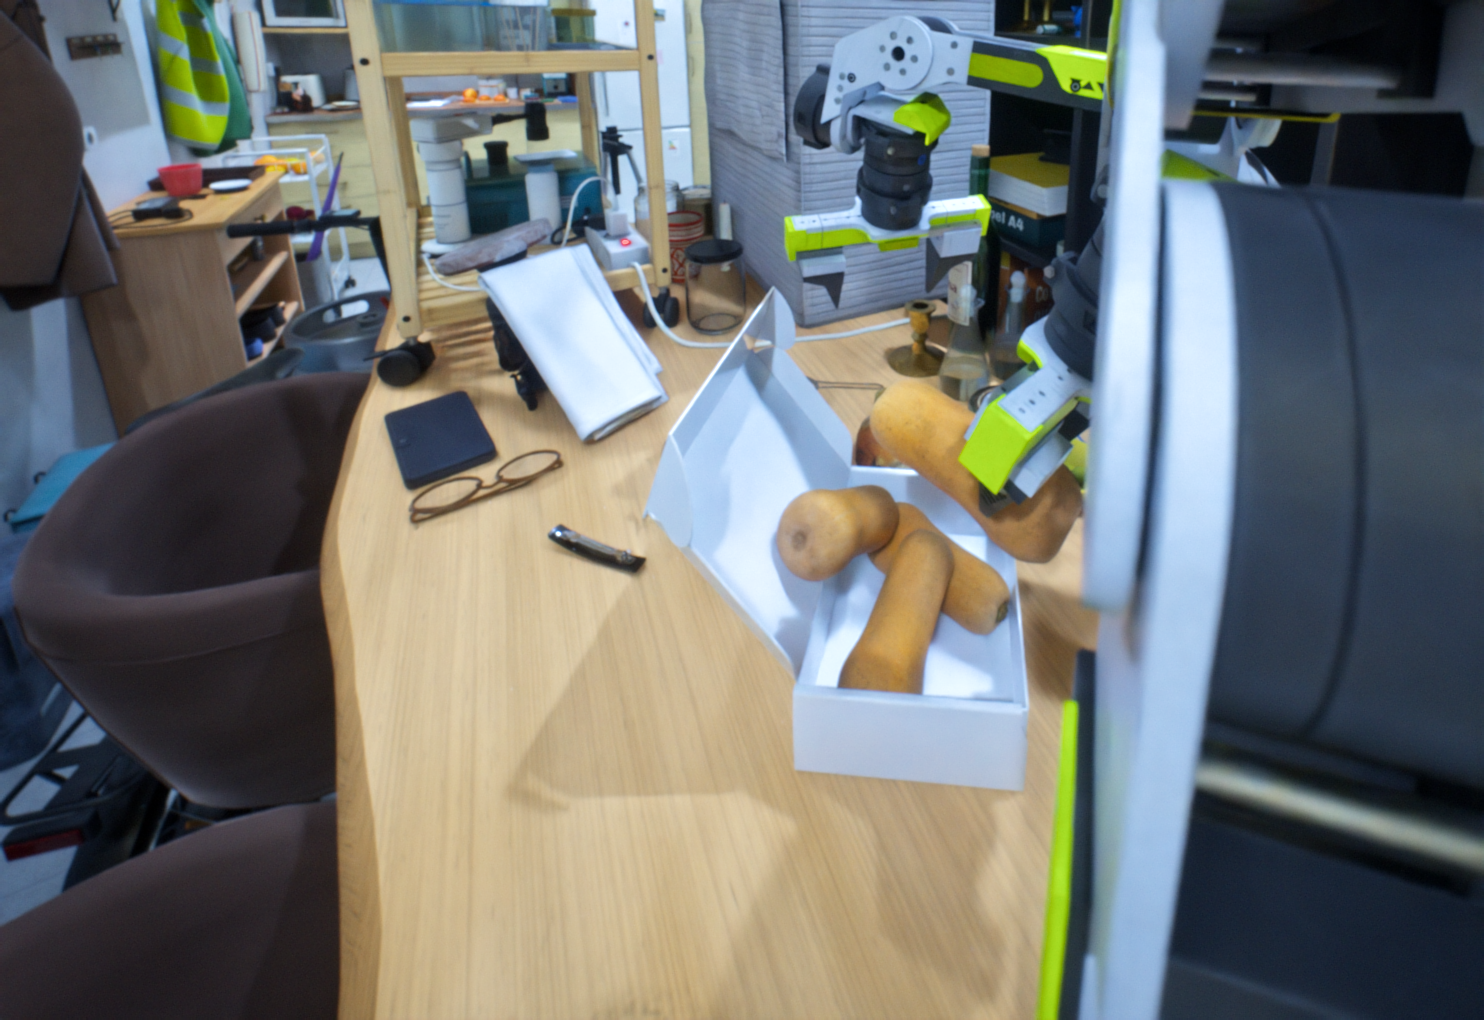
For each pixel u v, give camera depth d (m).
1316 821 0.076
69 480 1.684
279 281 2.776
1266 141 0.286
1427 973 0.065
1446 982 0.064
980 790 0.431
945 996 0.340
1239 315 0.059
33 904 1.167
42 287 1.708
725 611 0.554
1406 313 0.057
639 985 0.341
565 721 0.466
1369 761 0.106
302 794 0.720
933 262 0.646
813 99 0.558
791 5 0.943
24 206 1.609
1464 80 0.117
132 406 2.078
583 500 0.674
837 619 0.547
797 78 0.959
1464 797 0.095
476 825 0.406
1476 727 0.052
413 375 0.859
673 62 4.686
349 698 0.479
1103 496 0.063
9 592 1.367
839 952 0.355
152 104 2.524
